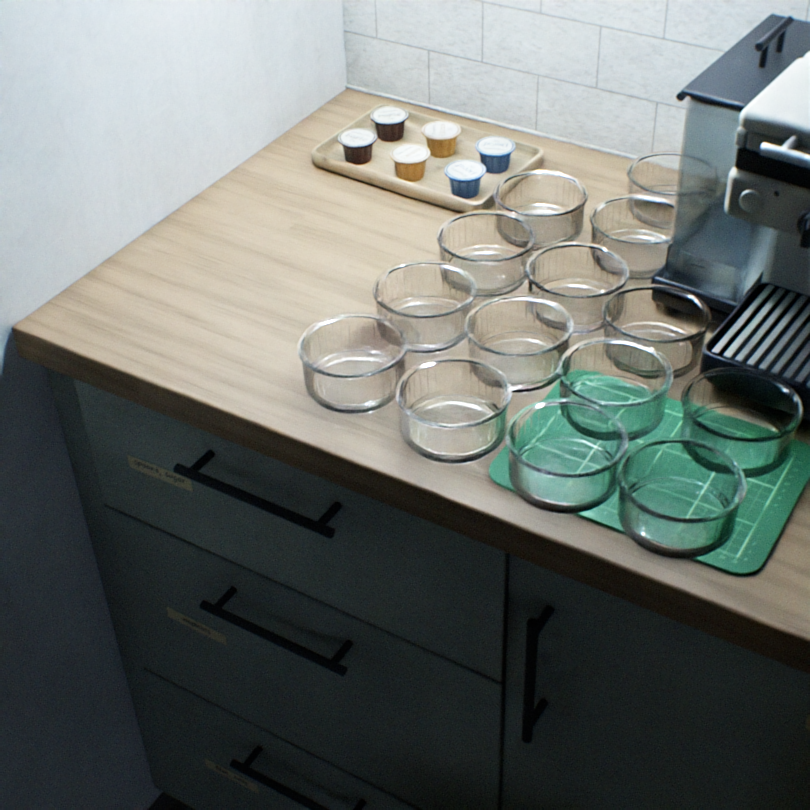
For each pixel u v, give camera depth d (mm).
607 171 1494
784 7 1323
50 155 1260
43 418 1373
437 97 1618
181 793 1758
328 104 1645
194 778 1708
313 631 1344
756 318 1182
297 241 1393
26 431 1356
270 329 1269
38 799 1587
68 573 1496
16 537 1396
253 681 1473
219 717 1569
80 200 1317
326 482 1186
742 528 1036
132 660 1611
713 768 1125
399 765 1406
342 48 1648
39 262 1293
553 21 1472
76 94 1264
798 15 1320
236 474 1256
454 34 1552
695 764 1135
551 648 1150
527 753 1263
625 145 1514
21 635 1457
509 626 1164
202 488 1302
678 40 1405
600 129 1520
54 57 1224
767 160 1022
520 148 1514
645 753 1164
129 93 1330
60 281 1329
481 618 1179
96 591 1555
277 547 1291
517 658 1184
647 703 1122
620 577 1019
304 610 1330
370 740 1409
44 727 1551
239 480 1259
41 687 1520
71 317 1293
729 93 1118
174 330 1271
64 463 1427
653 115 1472
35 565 1439
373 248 1378
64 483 1438
